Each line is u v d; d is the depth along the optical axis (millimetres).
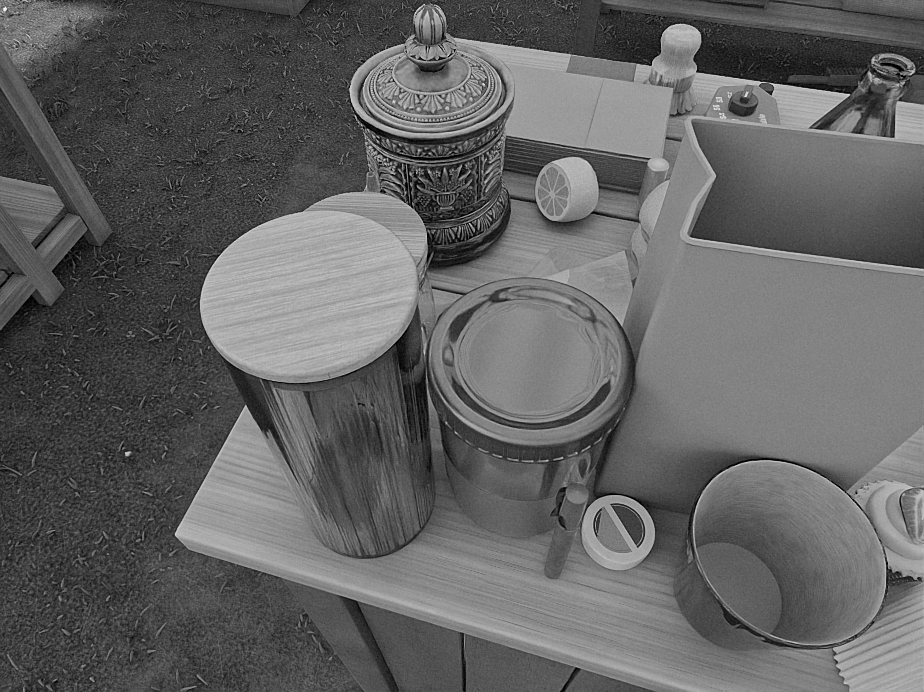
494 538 487
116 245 1870
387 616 694
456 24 2532
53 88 2322
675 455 426
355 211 484
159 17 2593
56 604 1300
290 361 288
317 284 313
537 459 356
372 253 324
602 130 689
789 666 434
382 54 592
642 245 614
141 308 1735
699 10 2069
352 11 2599
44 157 1622
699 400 373
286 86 2310
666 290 312
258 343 294
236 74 2357
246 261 323
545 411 361
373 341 293
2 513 1411
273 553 482
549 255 649
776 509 432
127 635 1265
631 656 439
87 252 1856
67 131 2179
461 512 499
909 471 512
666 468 442
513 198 705
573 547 482
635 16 2548
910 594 377
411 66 549
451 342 386
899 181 338
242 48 2455
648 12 2091
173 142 2137
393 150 550
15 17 2608
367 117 537
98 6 2649
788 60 2360
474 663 757
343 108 2231
